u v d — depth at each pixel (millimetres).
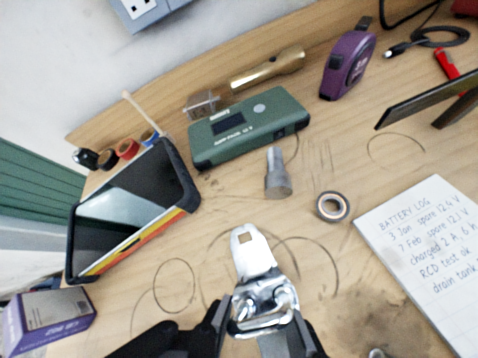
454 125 146
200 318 142
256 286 128
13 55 198
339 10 245
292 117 180
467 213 109
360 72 190
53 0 171
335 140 184
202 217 192
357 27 186
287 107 187
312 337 76
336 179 163
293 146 198
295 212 162
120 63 252
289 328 90
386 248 118
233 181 202
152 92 285
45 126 293
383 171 151
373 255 124
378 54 229
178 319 147
